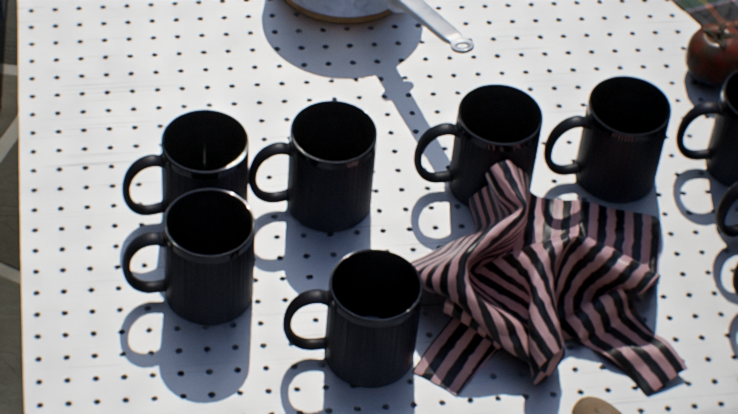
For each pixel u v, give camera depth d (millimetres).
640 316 1774
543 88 1975
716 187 1897
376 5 2001
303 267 1798
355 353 1676
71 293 1761
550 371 1708
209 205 1741
